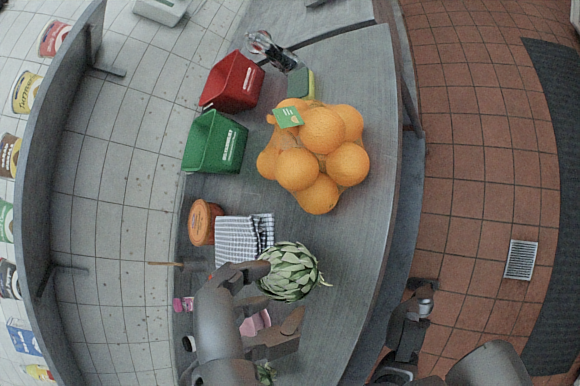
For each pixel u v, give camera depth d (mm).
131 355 538
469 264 744
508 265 566
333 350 330
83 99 417
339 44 446
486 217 720
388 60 350
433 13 926
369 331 834
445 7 836
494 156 710
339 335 332
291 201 474
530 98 486
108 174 530
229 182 660
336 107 344
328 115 285
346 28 448
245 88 582
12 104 144
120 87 511
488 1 518
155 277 668
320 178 356
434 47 964
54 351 189
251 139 618
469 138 828
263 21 779
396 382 294
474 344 565
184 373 376
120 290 556
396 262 839
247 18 822
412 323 413
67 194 418
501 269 594
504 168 661
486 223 715
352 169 316
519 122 573
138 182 616
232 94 557
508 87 601
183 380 348
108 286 521
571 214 272
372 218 343
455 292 760
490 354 56
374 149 358
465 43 783
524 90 512
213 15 702
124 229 583
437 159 967
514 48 492
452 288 779
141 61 543
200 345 124
